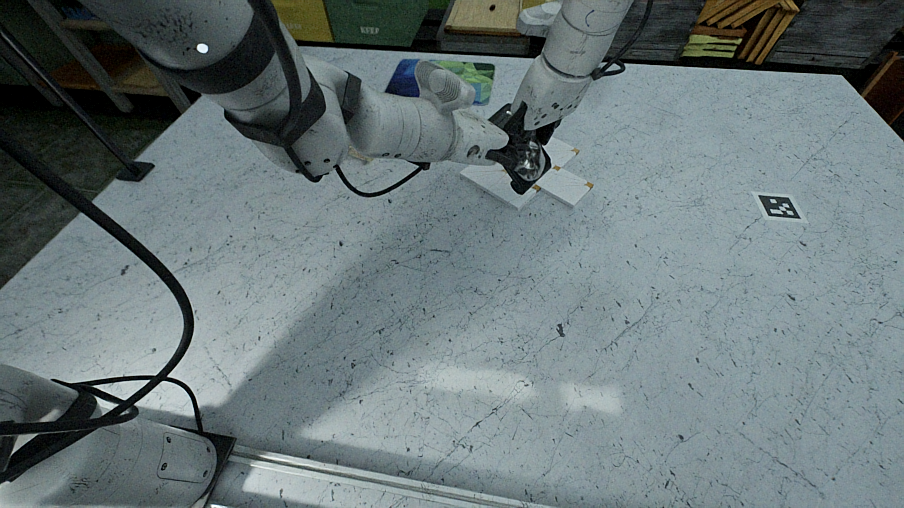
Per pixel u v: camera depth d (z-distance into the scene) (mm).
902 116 1955
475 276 679
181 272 701
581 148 896
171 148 935
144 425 389
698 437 510
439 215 774
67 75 2274
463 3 1931
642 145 897
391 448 511
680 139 908
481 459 500
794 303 630
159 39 169
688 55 1749
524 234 737
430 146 416
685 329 607
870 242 704
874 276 659
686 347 588
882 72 1668
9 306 664
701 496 469
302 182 846
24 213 1802
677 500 467
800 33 1587
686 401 539
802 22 1556
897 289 642
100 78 2140
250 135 268
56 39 2309
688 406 535
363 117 362
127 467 352
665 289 653
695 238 720
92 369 590
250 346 607
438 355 590
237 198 819
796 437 507
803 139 896
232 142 945
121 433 351
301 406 548
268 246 734
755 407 532
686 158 864
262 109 238
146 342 616
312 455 508
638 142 905
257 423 535
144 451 372
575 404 540
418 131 394
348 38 1896
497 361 582
